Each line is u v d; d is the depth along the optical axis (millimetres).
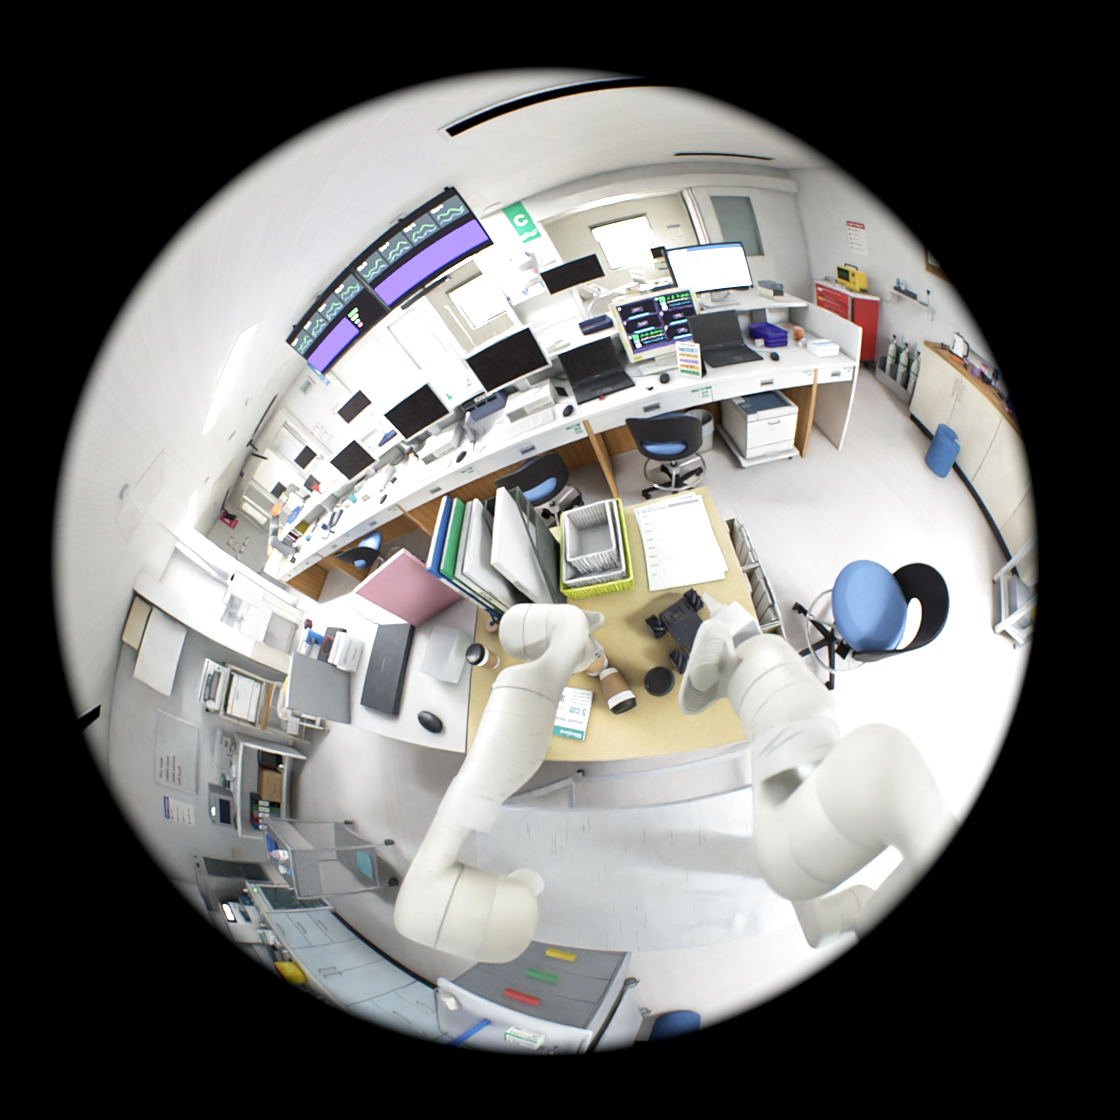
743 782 932
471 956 69
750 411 1431
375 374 3351
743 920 191
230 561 3132
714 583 691
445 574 637
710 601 351
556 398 1799
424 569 902
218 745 1449
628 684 665
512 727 229
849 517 1230
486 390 1769
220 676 1640
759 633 222
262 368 1544
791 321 1255
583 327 1823
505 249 2107
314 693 909
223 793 1116
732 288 1148
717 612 293
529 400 1746
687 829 408
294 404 3449
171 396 492
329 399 3554
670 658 619
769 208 957
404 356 3150
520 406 1753
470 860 1181
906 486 1000
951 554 625
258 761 1794
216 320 452
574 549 881
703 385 1294
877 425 1286
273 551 3223
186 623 1392
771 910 174
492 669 852
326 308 1290
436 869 127
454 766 1607
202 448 1395
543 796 1309
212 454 1787
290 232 363
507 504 729
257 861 998
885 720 642
